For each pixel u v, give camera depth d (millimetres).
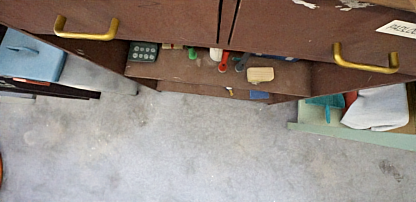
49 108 901
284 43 183
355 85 342
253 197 823
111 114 896
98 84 587
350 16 123
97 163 850
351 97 727
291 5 121
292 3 119
